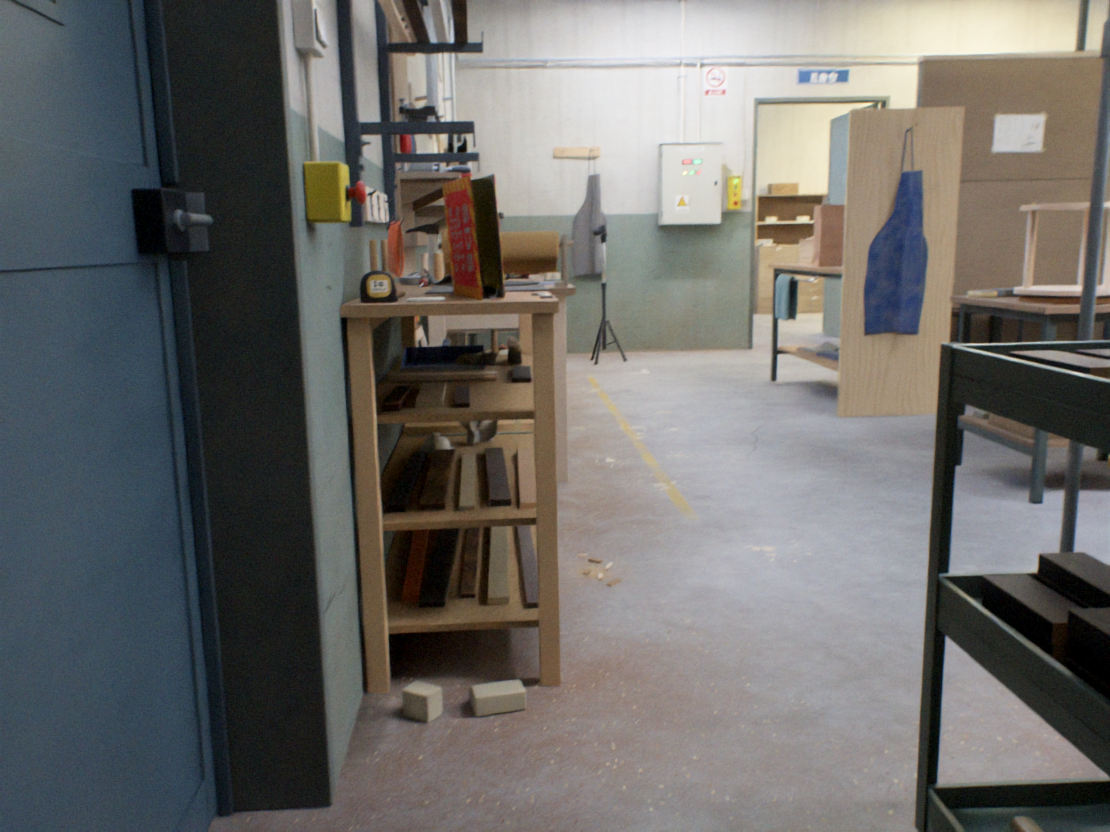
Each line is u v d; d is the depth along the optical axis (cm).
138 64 139.5
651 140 807.3
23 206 104.1
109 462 126.0
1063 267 582.4
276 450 156.8
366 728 194.9
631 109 801.7
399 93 319.4
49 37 113.0
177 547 151.3
